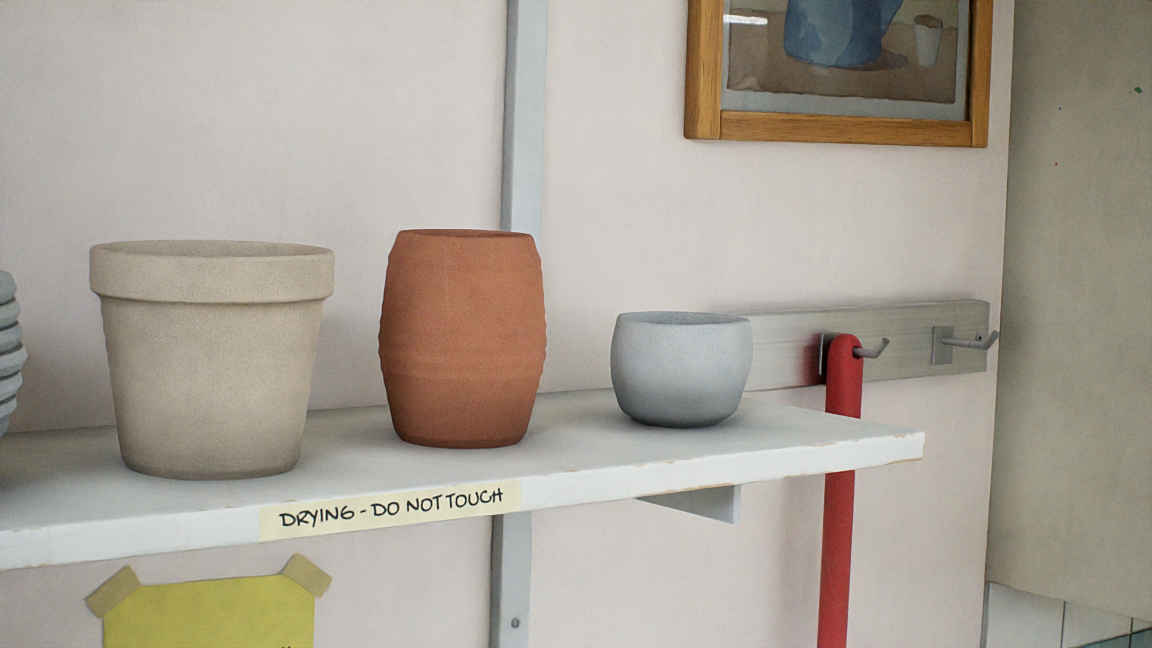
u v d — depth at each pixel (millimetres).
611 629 1434
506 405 1122
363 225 1265
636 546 1440
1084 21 1590
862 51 1524
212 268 968
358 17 1247
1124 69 1561
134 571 1186
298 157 1230
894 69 1549
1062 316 1622
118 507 923
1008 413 1672
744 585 1514
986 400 1675
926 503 1639
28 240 1122
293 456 1031
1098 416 1597
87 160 1140
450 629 1342
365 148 1260
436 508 1011
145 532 908
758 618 1528
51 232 1130
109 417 1166
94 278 999
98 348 1157
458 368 1105
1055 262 1626
